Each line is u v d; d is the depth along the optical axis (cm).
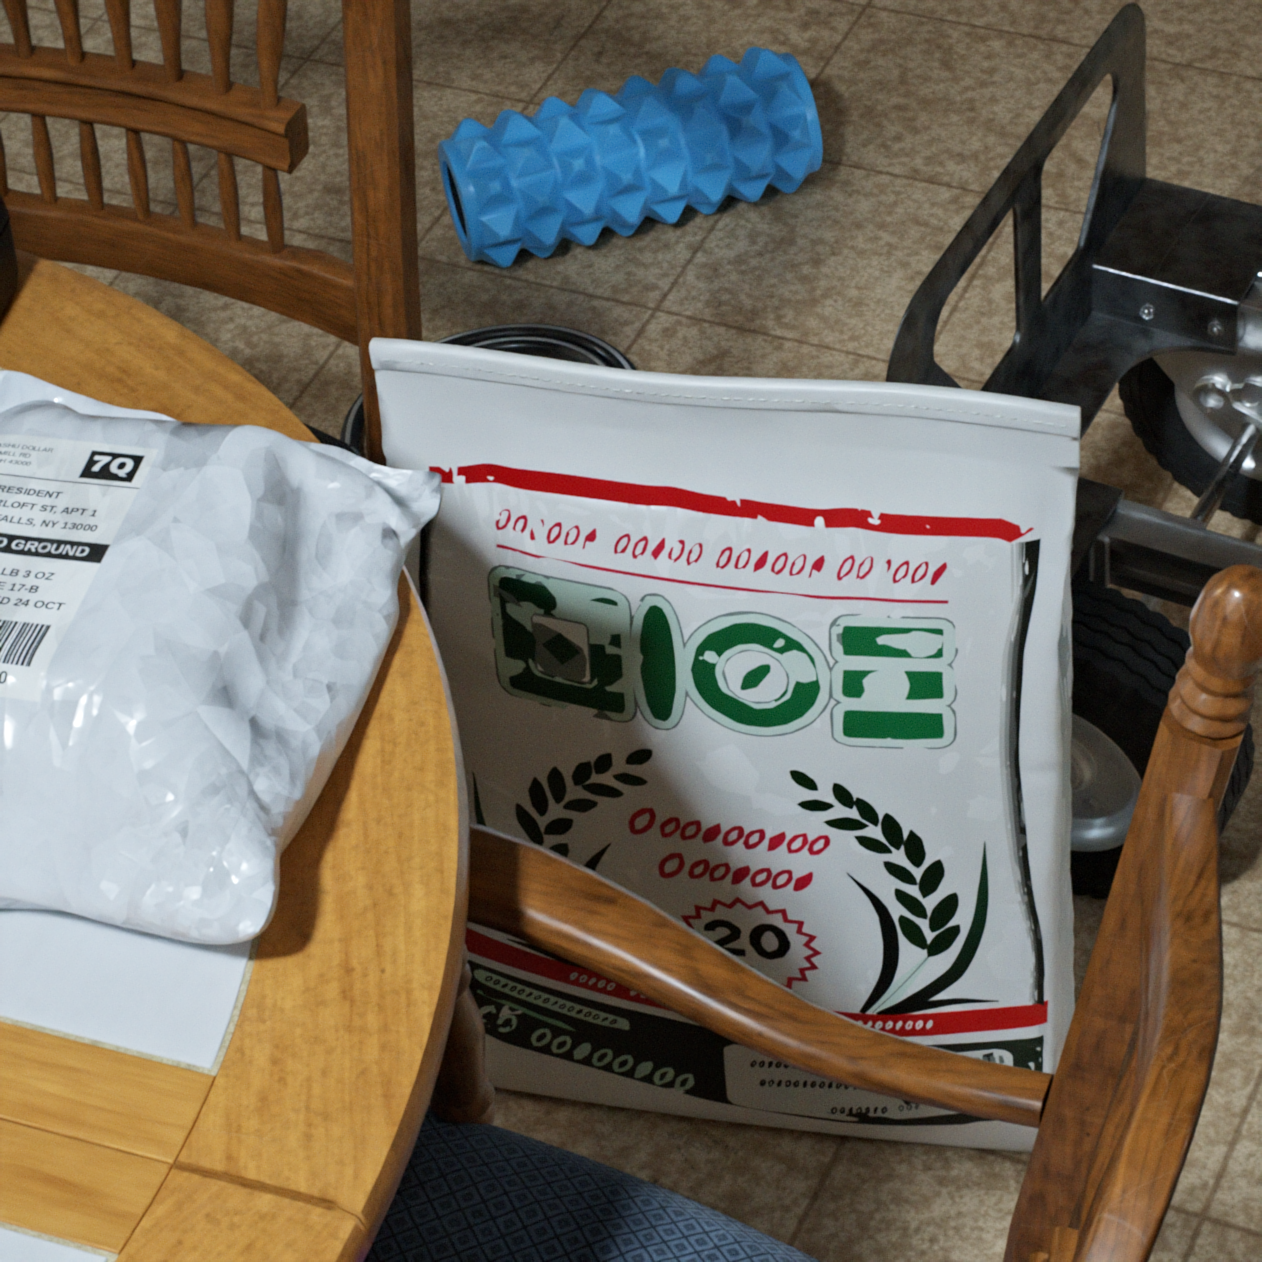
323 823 142.1
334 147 307.5
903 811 194.7
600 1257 156.6
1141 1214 101.0
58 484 145.8
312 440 160.9
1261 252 238.9
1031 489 179.3
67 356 167.2
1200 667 116.1
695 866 201.6
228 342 287.9
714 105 286.2
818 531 183.8
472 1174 160.9
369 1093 131.3
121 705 136.1
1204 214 242.7
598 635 191.0
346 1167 128.7
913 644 186.2
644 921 146.7
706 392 179.5
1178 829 118.4
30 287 171.8
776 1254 156.7
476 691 197.9
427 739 145.2
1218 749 117.5
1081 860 228.6
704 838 199.6
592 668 192.6
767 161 287.8
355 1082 131.7
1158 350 239.2
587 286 288.6
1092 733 222.2
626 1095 221.2
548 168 283.4
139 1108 131.8
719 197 288.1
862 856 197.9
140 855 134.7
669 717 193.3
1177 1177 101.7
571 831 203.0
